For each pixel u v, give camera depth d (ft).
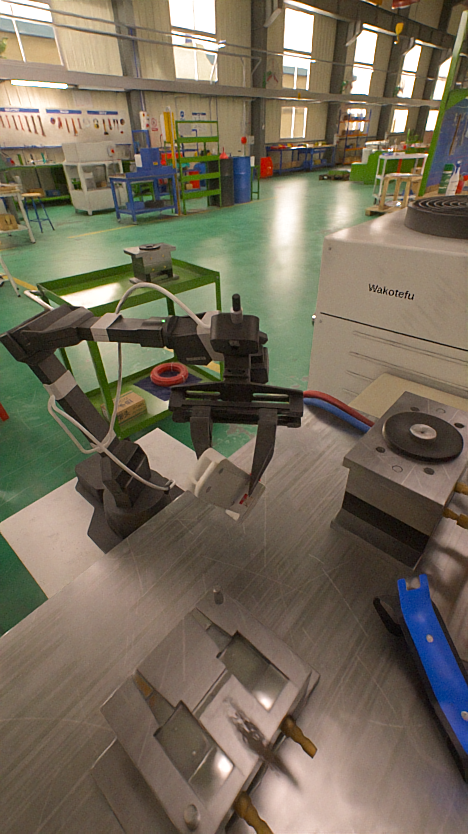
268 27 40.685
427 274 2.959
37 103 28.241
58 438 6.581
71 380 2.089
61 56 28.270
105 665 1.388
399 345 3.357
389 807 1.090
